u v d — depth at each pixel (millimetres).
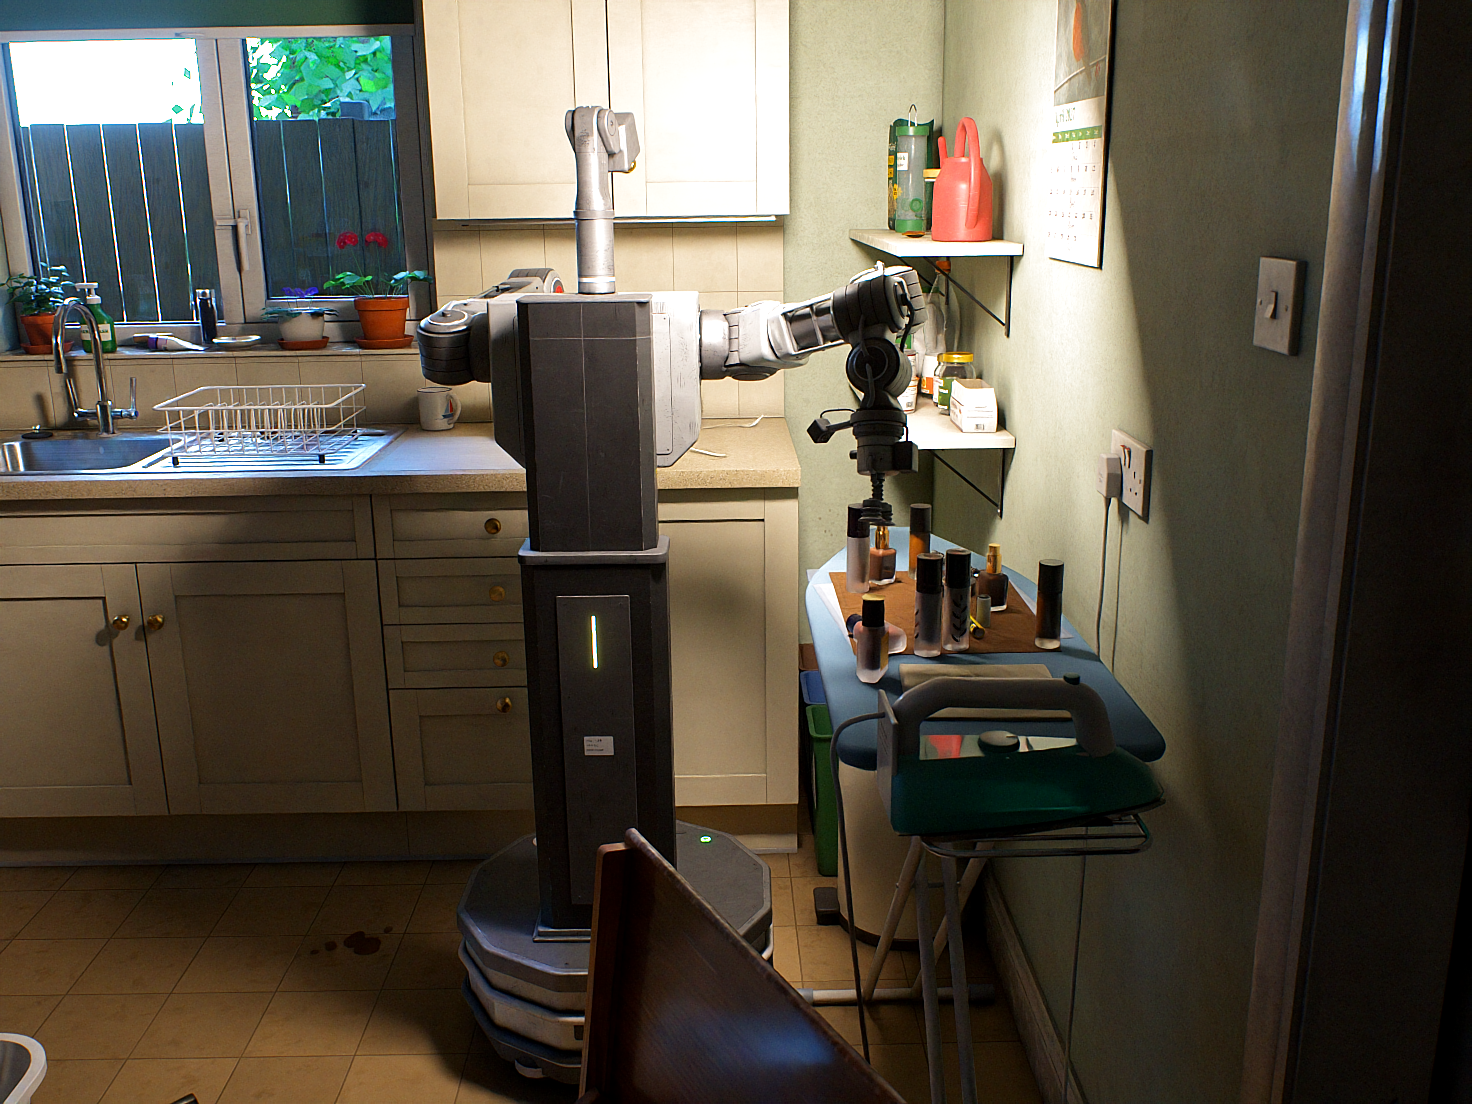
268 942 2710
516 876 2442
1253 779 1362
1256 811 1355
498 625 2829
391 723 2882
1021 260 2351
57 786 2913
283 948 2688
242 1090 2262
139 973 2605
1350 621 1145
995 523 2611
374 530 2784
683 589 2824
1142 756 1446
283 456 2916
